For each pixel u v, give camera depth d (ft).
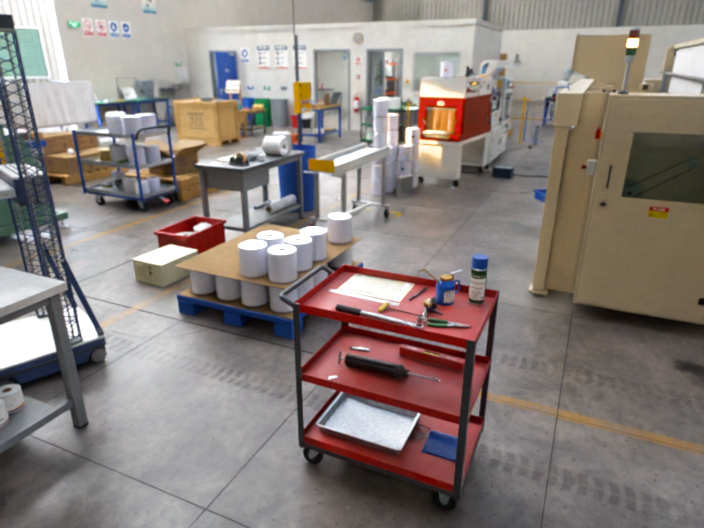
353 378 7.324
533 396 9.595
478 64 43.760
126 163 21.610
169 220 20.298
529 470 7.860
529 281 14.634
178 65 52.088
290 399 9.503
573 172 12.462
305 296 7.150
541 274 13.420
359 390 6.899
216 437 8.545
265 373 10.298
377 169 23.560
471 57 41.493
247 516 7.064
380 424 8.035
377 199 23.434
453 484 6.738
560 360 10.755
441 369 7.540
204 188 17.451
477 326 6.499
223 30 50.014
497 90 48.289
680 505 7.261
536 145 38.510
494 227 19.435
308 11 72.430
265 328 12.042
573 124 11.814
